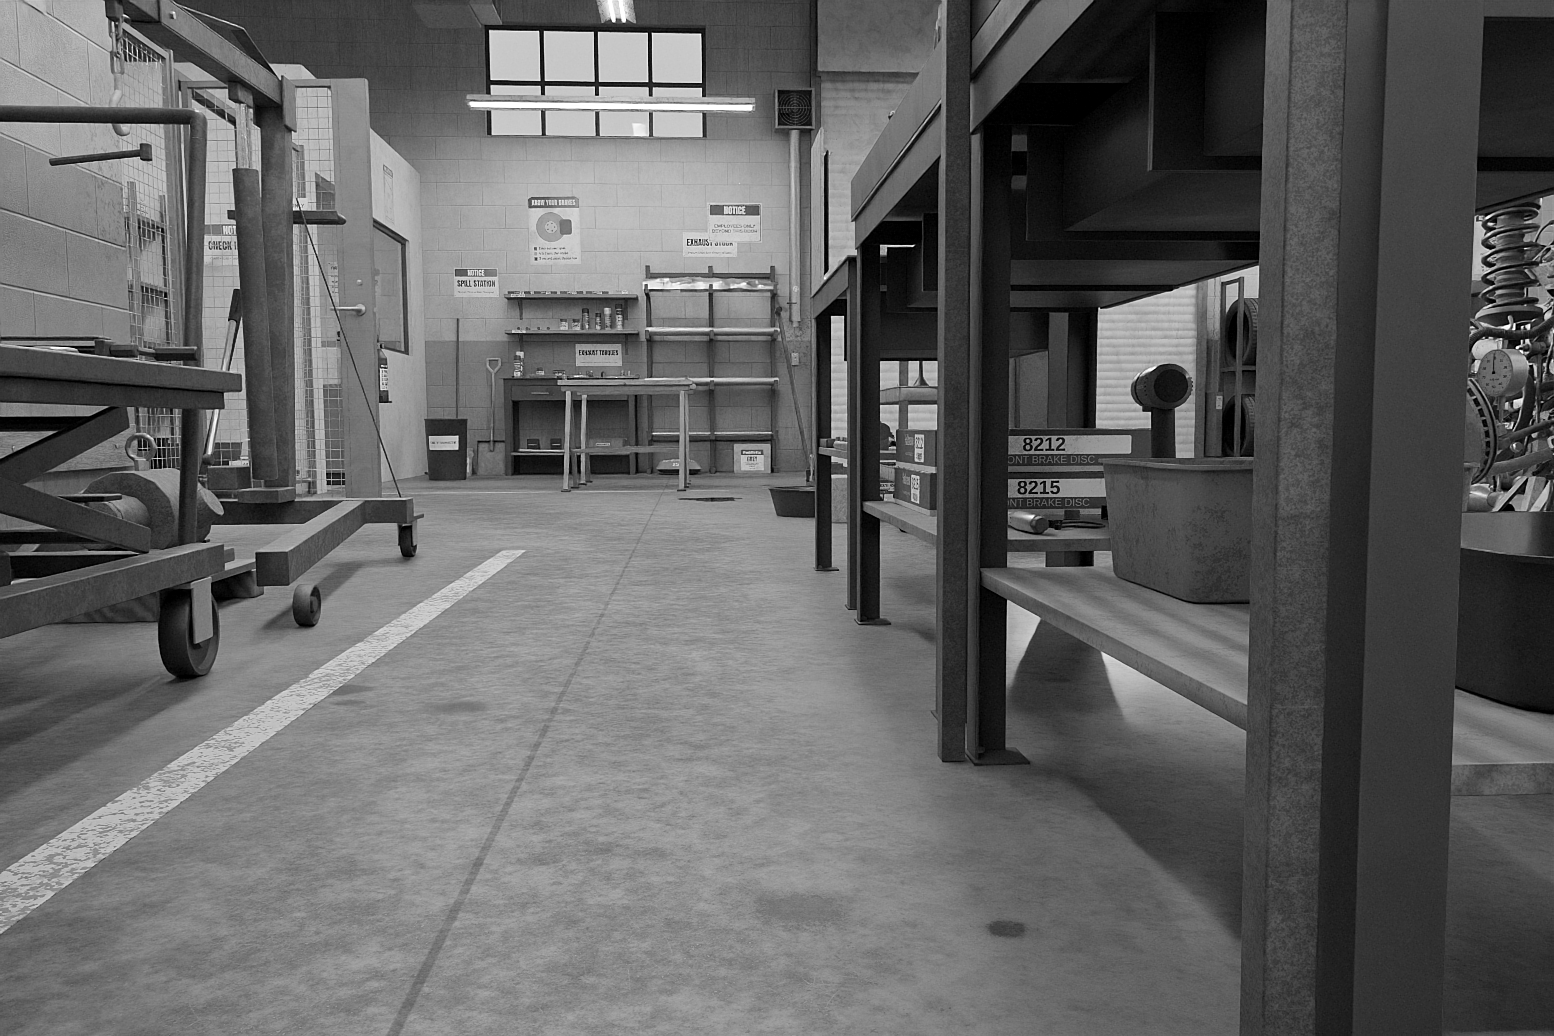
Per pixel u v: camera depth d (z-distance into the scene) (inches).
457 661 88.72
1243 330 466.55
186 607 81.60
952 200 59.18
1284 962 26.59
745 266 454.75
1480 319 135.21
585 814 53.47
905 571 142.03
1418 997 26.22
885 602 117.16
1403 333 25.01
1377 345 24.99
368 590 127.97
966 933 40.74
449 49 441.79
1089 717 70.69
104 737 67.46
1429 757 25.79
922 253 85.92
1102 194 52.78
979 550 60.49
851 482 111.70
